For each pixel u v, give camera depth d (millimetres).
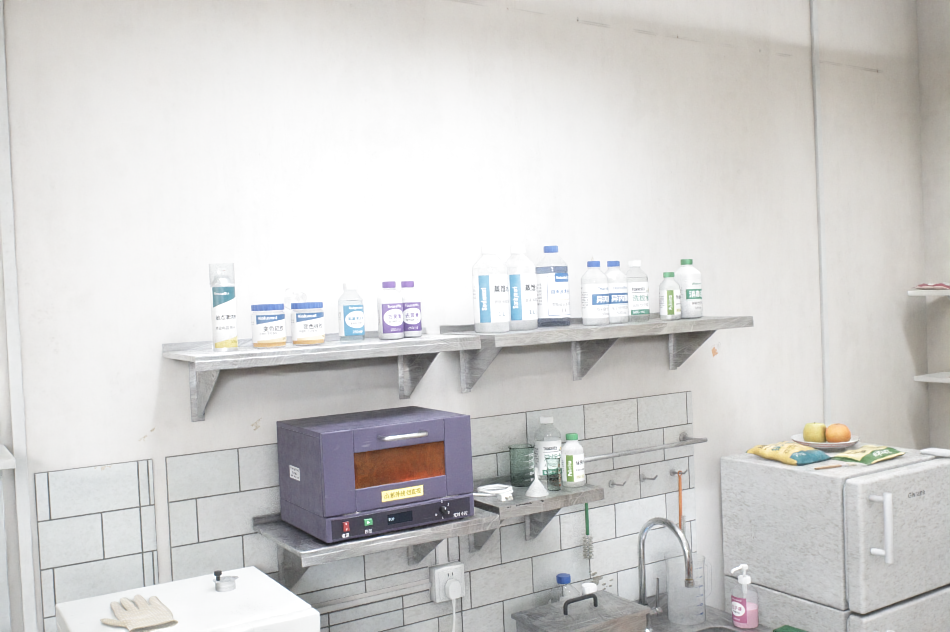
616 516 2724
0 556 1846
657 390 2820
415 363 2303
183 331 2072
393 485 2014
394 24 2349
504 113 2525
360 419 2120
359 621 2290
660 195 2826
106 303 1986
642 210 2788
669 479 2836
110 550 1983
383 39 2333
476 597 2470
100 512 1976
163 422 2050
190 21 2079
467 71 2463
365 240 2307
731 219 2988
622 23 2746
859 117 3335
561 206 2628
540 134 2589
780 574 2723
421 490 2050
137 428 2020
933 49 3471
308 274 2228
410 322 2219
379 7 2327
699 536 2914
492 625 2496
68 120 1946
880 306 3399
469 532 2104
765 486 2754
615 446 2722
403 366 2358
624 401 2740
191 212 2082
